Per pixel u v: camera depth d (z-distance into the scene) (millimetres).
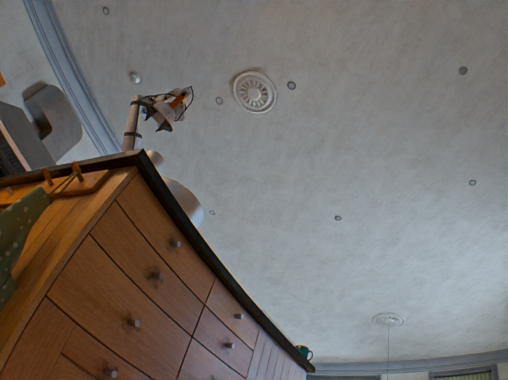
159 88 3286
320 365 7086
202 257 1097
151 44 3015
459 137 3586
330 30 2987
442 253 4625
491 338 6214
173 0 2788
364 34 3008
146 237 862
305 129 3552
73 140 2924
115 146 3709
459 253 4628
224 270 1163
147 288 815
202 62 3137
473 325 5855
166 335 830
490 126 3509
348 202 4105
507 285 5108
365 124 3512
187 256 1024
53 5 2693
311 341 6348
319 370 7036
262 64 3159
